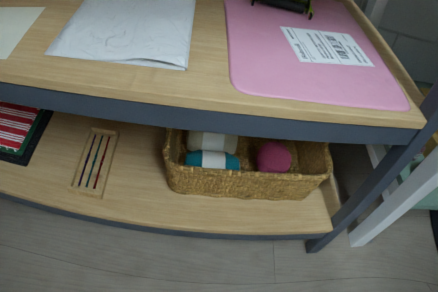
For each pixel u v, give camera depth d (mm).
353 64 455
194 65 407
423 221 769
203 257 676
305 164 703
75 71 370
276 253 694
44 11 482
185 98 359
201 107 367
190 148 700
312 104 372
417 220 771
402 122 371
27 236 637
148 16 476
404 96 407
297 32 510
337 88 401
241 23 510
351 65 454
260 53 447
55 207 583
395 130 386
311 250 675
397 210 563
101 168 663
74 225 693
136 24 459
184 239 711
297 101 373
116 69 382
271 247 708
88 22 462
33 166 638
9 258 584
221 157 633
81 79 360
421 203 562
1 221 650
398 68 476
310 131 390
